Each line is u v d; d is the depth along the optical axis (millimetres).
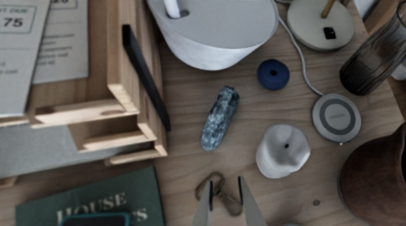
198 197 403
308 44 572
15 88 232
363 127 535
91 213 346
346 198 417
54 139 377
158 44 478
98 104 231
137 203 371
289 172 436
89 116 238
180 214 392
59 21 268
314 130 505
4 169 349
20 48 246
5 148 358
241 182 240
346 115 525
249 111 487
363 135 528
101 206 359
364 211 385
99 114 240
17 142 364
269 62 492
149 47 371
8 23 253
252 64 529
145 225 363
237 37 411
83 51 262
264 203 428
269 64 488
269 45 559
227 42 398
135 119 336
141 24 333
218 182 423
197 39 378
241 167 442
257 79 518
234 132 463
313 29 576
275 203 433
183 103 461
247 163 447
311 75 555
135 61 250
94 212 354
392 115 567
